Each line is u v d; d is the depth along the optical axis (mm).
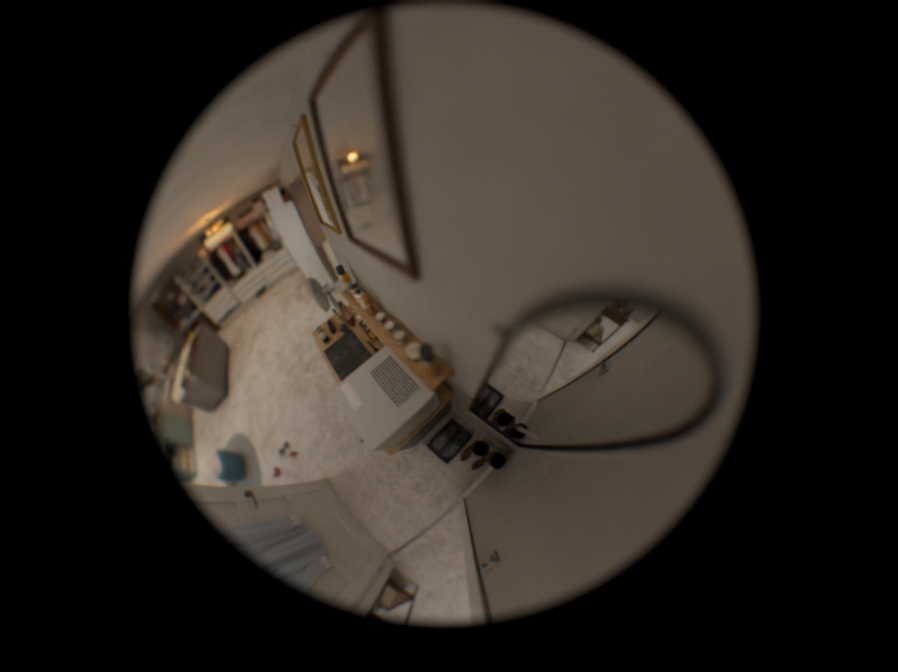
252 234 2378
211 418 1040
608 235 113
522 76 57
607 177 82
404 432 737
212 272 1850
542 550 156
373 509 922
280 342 2190
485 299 309
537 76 50
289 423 1397
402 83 109
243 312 2774
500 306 292
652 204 64
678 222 51
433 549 662
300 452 1196
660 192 52
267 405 1489
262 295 3134
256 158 601
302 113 264
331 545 385
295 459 1125
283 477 934
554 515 260
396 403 693
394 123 166
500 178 155
